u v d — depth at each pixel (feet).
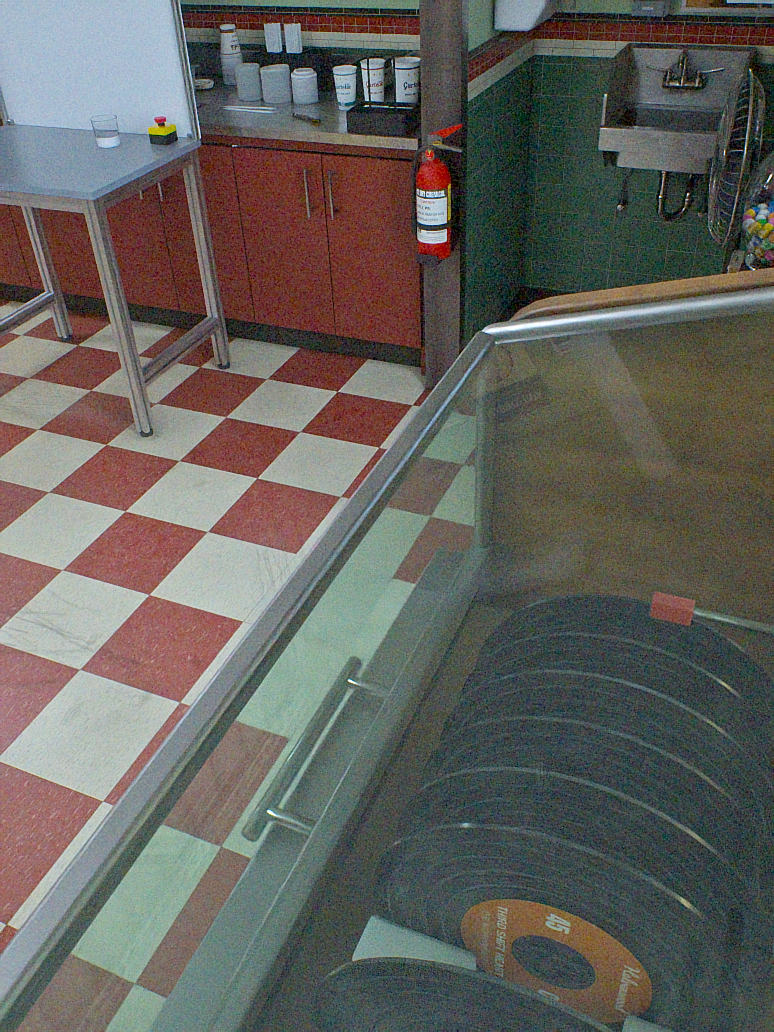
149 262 12.117
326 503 9.394
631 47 10.477
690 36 10.254
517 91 10.714
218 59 12.560
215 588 8.400
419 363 11.645
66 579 8.589
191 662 7.656
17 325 11.762
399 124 9.749
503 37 9.841
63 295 13.448
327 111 10.796
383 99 10.593
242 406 11.066
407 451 1.743
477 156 9.879
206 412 10.985
